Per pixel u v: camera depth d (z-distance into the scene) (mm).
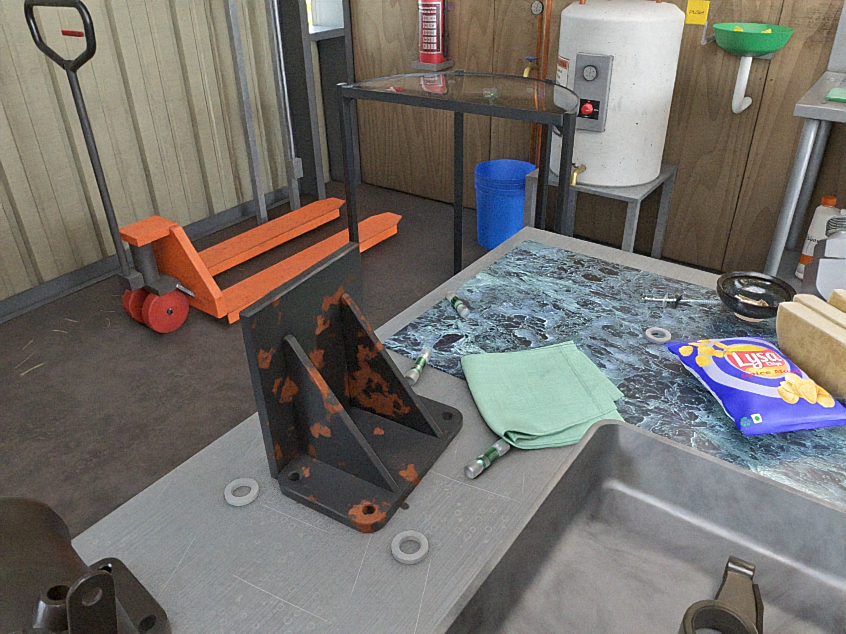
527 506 556
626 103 2309
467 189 3475
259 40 3246
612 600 472
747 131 2528
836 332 652
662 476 545
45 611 329
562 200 1915
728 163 2624
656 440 540
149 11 2742
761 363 650
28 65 2415
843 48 2186
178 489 579
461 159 2534
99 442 1954
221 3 3040
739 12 2366
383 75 3480
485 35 3023
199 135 3129
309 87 3352
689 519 535
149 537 533
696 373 671
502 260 963
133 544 526
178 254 2408
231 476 593
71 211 2723
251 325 499
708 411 656
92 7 2541
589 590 480
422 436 618
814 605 463
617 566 498
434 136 3454
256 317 502
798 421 602
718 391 636
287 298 530
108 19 2635
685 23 2493
